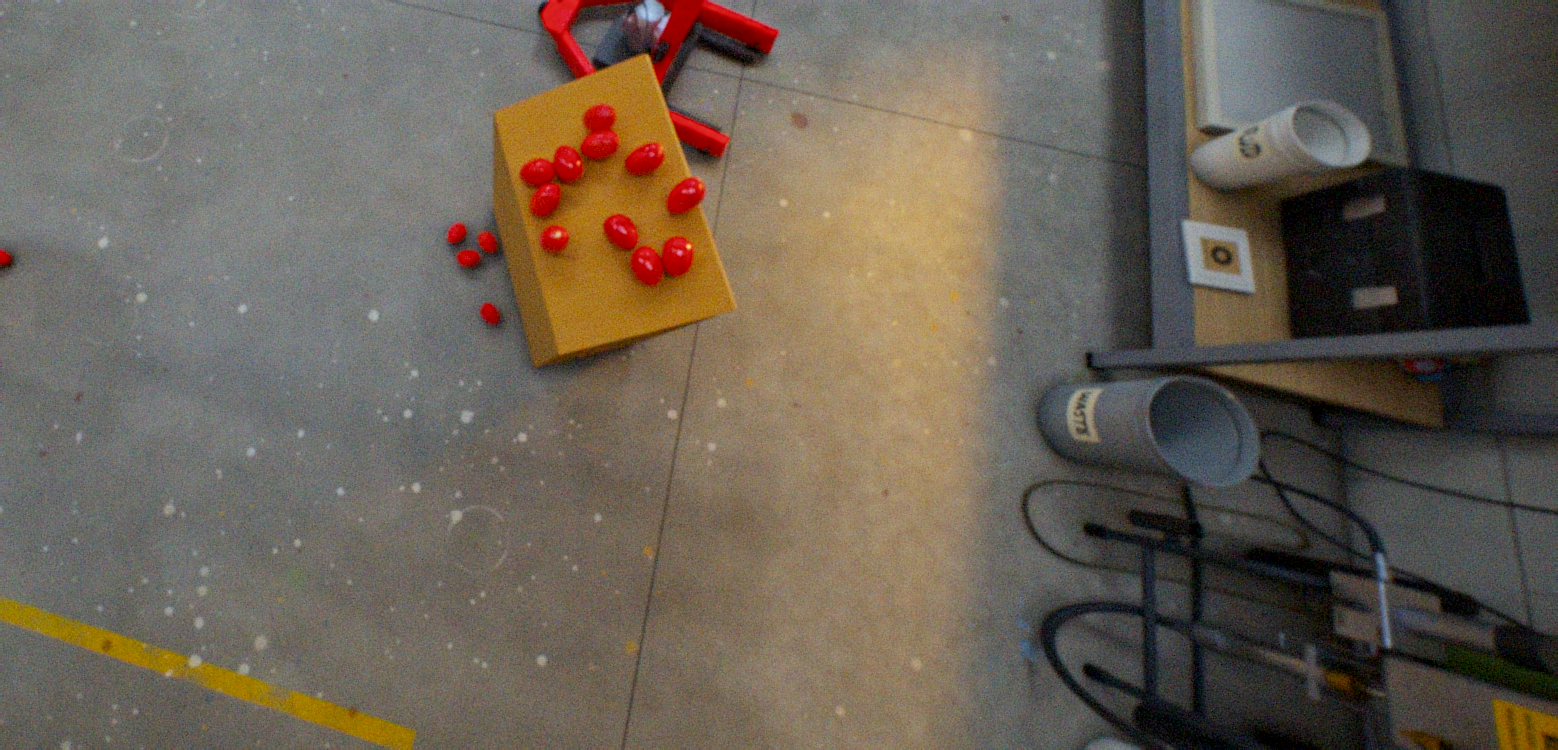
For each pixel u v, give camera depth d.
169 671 1.162
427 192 1.424
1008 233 1.381
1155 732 1.045
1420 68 1.275
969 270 1.359
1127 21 1.529
